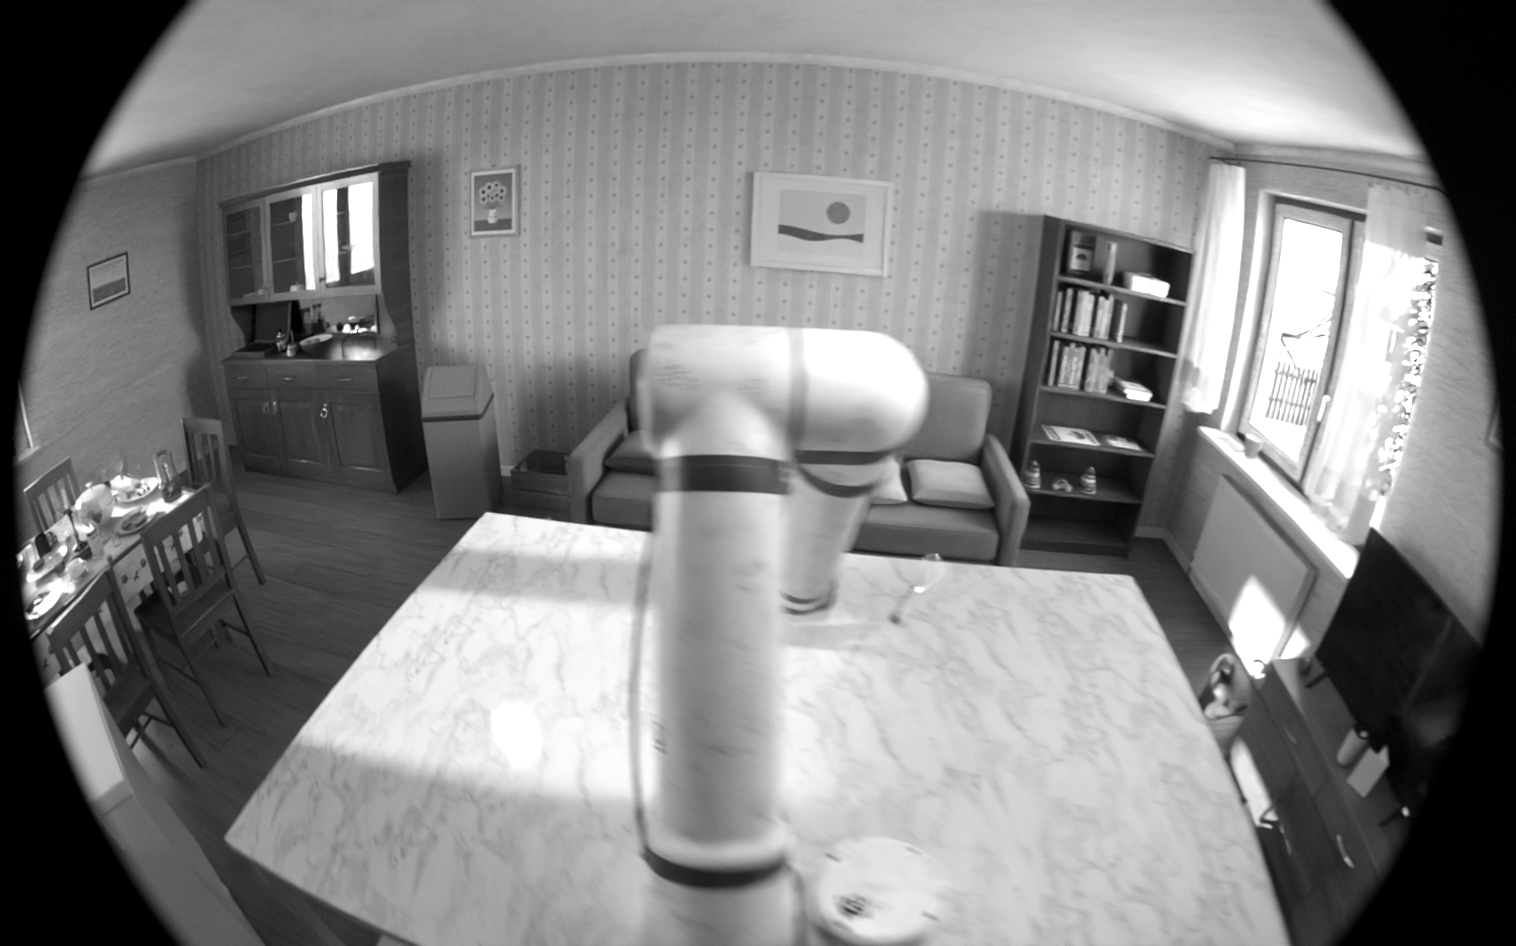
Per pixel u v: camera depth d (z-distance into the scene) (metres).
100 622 1.266
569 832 0.985
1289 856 1.430
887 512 3.038
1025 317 3.370
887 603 1.636
